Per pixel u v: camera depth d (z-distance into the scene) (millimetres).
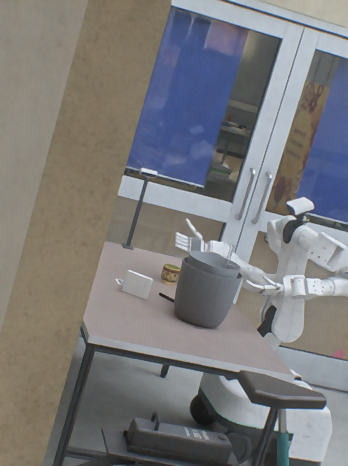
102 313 4062
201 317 4237
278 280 4748
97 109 1211
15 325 1261
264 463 4833
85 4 1177
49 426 1305
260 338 4377
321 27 5658
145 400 5188
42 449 1311
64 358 1285
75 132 1213
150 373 5611
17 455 1307
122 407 5005
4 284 1245
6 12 1162
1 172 1208
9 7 1161
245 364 3950
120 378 5396
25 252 1239
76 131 1213
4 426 1293
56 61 1187
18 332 1264
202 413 5063
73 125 1211
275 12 5586
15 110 1193
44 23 1173
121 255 5140
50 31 1177
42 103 1197
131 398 5158
